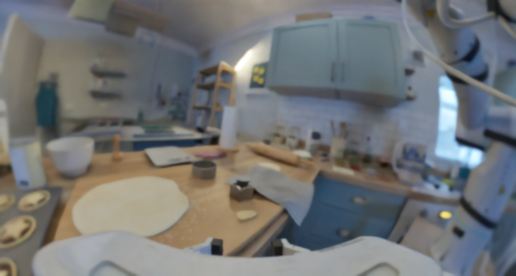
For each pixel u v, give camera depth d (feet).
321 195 2.061
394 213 1.321
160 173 0.969
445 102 1.824
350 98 3.058
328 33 2.617
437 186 0.982
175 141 2.455
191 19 4.408
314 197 2.128
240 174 1.454
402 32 2.048
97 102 3.511
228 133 2.283
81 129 2.887
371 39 2.049
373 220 1.519
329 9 3.084
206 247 0.263
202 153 1.863
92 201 0.326
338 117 3.574
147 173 0.894
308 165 1.922
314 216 2.110
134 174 0.801
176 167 1.174
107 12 1.299
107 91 3.614
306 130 4.131
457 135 0.396
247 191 0.905
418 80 2.060
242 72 5.564
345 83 2.524
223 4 3.640
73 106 2.328
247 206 0.823
